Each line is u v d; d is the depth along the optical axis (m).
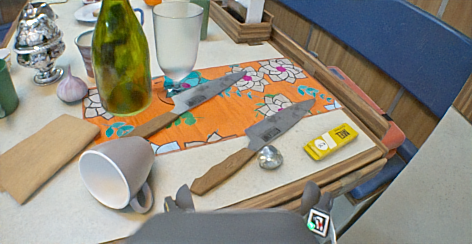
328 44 1.282
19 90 0.450
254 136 0.434
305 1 1.288
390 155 0.822
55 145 0.348
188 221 0.069
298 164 0.408
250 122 0.467
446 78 0.740
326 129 0.479
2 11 1.294
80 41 0.460
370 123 0.495
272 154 0.380
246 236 0.059
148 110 0.456
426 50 0.787
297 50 0.654
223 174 0.364
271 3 1.627
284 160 0.411
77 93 0.429
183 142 0.412
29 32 0.392
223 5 0.784
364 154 0.442
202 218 0.071
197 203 0.337
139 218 0.307
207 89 0.513
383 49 0.954
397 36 0.882
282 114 0.487
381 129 0.473
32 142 0.347
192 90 0.504
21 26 0.387
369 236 0.805
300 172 0.397
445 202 0.541
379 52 0.974
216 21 0.774
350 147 0.451
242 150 0.404
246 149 0.406
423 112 0.889
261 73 0.592
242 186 0.366
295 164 0.408
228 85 0.534
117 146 0.294
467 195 0.483
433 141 0.562
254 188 0.366
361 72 1.135
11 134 0.366
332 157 0.428
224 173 0.366
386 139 0.757
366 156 0.439
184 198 0.235
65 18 0.725
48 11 0.672
